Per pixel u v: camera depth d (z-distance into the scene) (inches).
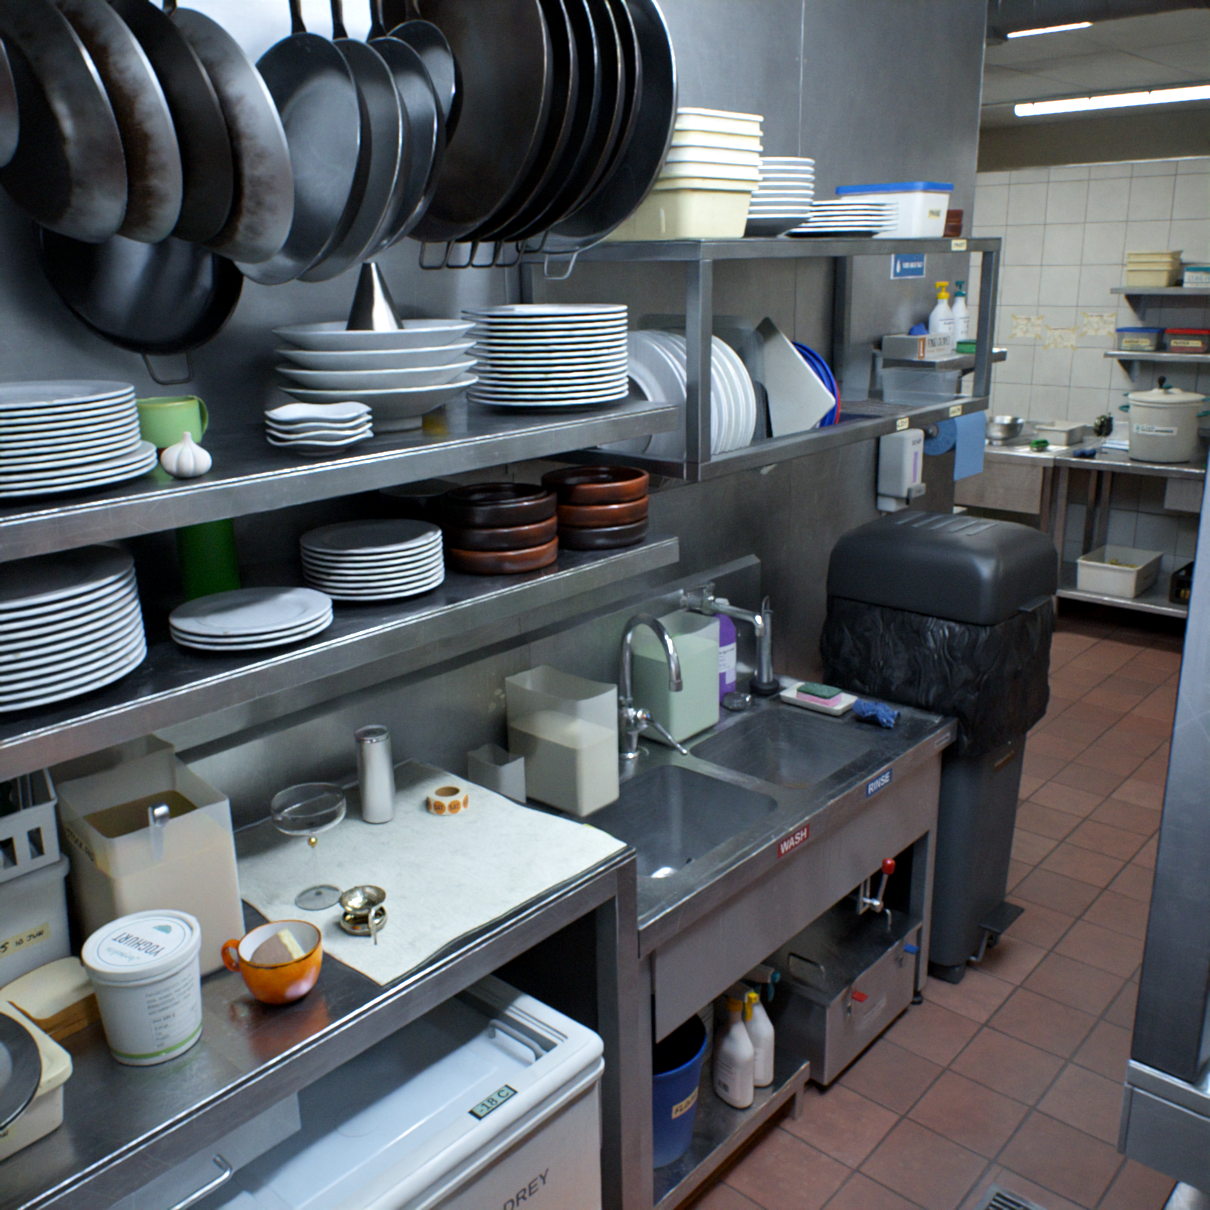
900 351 127.79
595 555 76.44
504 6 64.88
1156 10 132.59
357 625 62.83
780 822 88.74
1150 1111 20.36
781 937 90.25
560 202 71.20
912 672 109.67
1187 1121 19.95
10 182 51.97
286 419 58.46
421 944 62.65
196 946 54.23
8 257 60.67
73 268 61.72
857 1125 99.36
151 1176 50.10
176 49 50.00
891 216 101.56
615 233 80.29
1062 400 239.31
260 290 71.82
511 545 71.45
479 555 71.51
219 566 66.67
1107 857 141.97
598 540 77.24
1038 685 113.84
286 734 77.95
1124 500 235.61
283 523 76.01
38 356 62.67
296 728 78.48
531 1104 62.19
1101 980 118.25
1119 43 207.51
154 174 50.37
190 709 54.80
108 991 52.48
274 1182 58.19
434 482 78.82
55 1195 46.83
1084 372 235.11
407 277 79.96
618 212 74.08
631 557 77.45
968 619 104.78
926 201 100.37
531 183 67.35
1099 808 154.34
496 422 71.16
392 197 57.87
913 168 128.60
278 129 52.72
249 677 56.91
